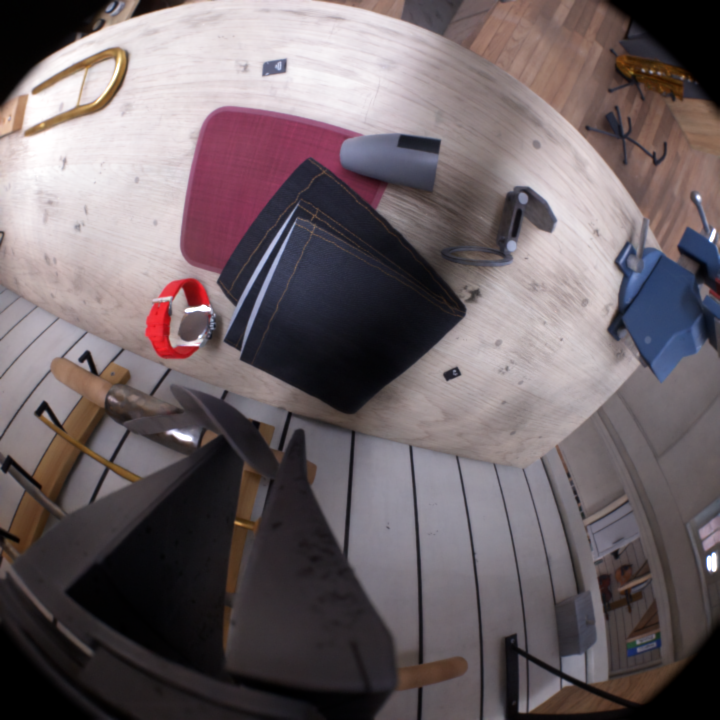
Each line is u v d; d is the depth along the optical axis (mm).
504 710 99
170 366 315
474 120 135
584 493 1178
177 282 205
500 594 256
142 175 155
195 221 192
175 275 230
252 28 76
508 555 312
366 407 345
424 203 188
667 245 743
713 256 78
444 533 316
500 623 219
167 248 210
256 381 324
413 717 104
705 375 497
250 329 263
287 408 354
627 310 201
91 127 97
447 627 209
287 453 71
